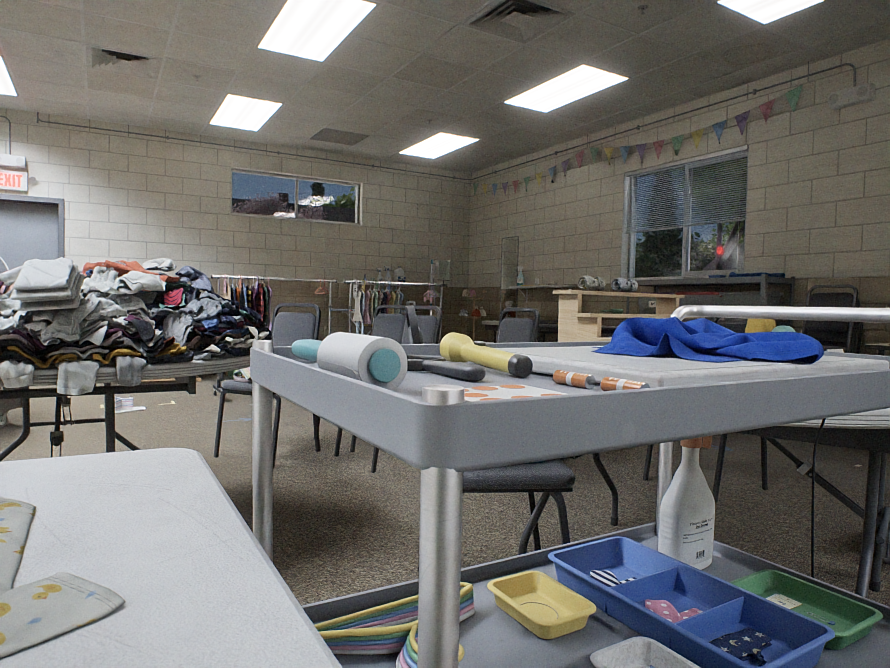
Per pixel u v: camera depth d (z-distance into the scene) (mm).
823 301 4557
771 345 688
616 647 697
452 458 343
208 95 5964
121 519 505
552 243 7694
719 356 736
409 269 8928
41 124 6530
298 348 669
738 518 2668
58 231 6773
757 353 684
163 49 4861
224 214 7574
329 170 8227
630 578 920
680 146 5927
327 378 482
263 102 6149
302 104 6213
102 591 364
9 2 4053
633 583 853
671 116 6036
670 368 583
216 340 1991
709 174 5739
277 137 7484
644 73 5184
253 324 2340
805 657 682
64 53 4931
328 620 802
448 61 5040
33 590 364
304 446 3879
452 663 353
